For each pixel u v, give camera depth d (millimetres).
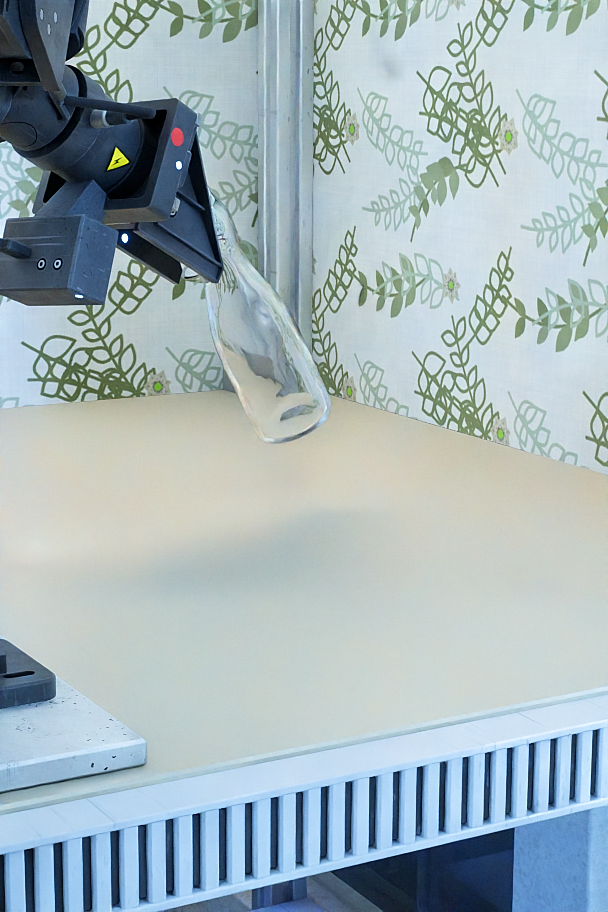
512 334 1508
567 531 1237
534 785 868
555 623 1026
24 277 1079
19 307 1680
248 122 1763
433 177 1586
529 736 857
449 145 1561
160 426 1605
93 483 1376
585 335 1425
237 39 1742
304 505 1308
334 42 1707
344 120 1705
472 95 1525
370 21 1650
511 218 1494
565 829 1578
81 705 848
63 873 751
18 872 738
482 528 1244
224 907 2210
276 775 807
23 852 738
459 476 1408
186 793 786
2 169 1649
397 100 1624
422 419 1637
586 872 1557
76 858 750
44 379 1705
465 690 912
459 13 1530
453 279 1574
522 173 1475
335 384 1764
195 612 1043
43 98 1042
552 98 1433
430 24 1568
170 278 1193
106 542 1200
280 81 1728
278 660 957
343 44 1694
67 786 785
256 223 1786
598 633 1007
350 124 1696
